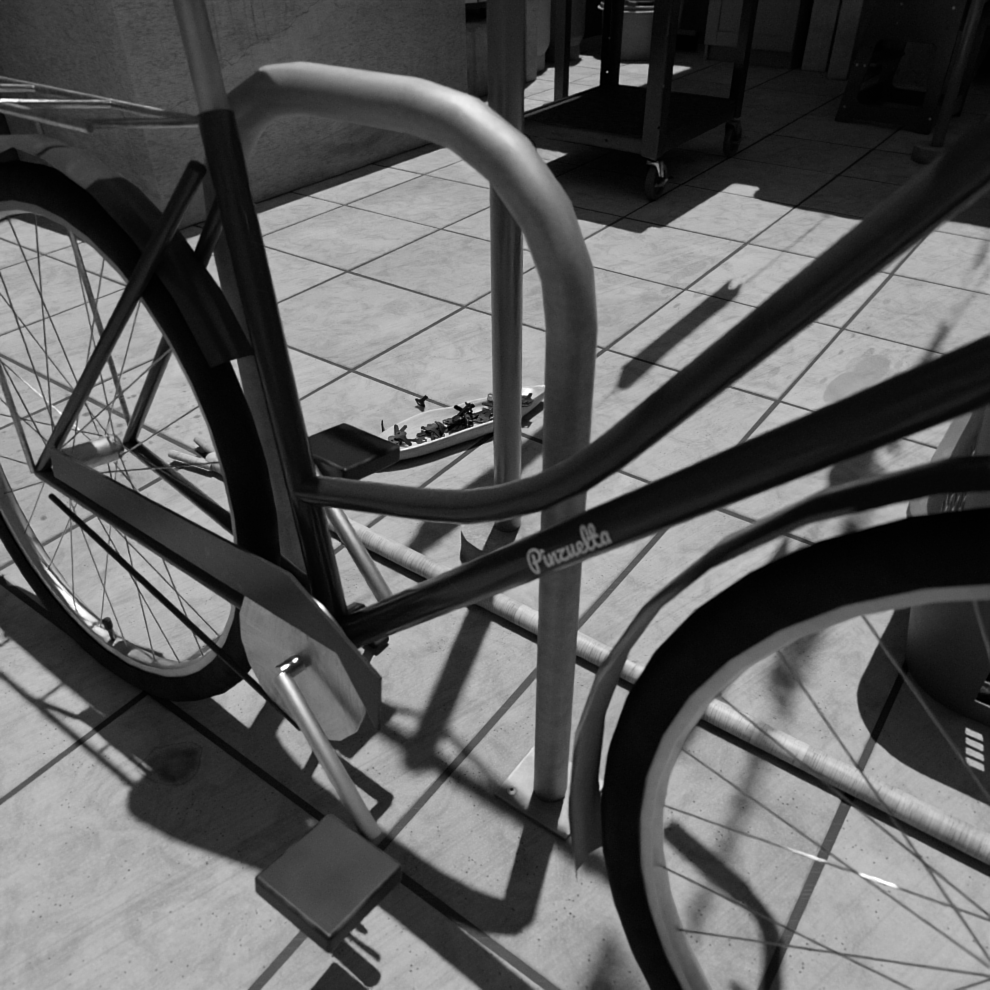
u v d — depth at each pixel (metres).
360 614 0.785
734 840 0.951
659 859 0.672
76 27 2.331
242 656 0.927
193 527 0.804
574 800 0.706
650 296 2.150
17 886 0.917
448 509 0.663
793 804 0.986
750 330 0.473
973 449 1.285
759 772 1.022
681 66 4.587
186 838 0.961
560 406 0.664
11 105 0.732
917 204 0.404
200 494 0.907
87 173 0.789
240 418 0.798
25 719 1.100
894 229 0.413
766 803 0.988
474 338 1.972
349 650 0.723
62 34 2.384
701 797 0.995
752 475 0.499
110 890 0.913
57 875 0.927
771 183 2.895
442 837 0.959
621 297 2.147
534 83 4.276
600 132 2.703
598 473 0.569
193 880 0.921
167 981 0.837
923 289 2.168
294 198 2.826
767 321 0.465
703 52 4.916
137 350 1.940
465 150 0.597
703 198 2.774
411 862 0.935
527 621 1.196
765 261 2.333
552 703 0.878
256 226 0.704
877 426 0.448
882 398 0.443
